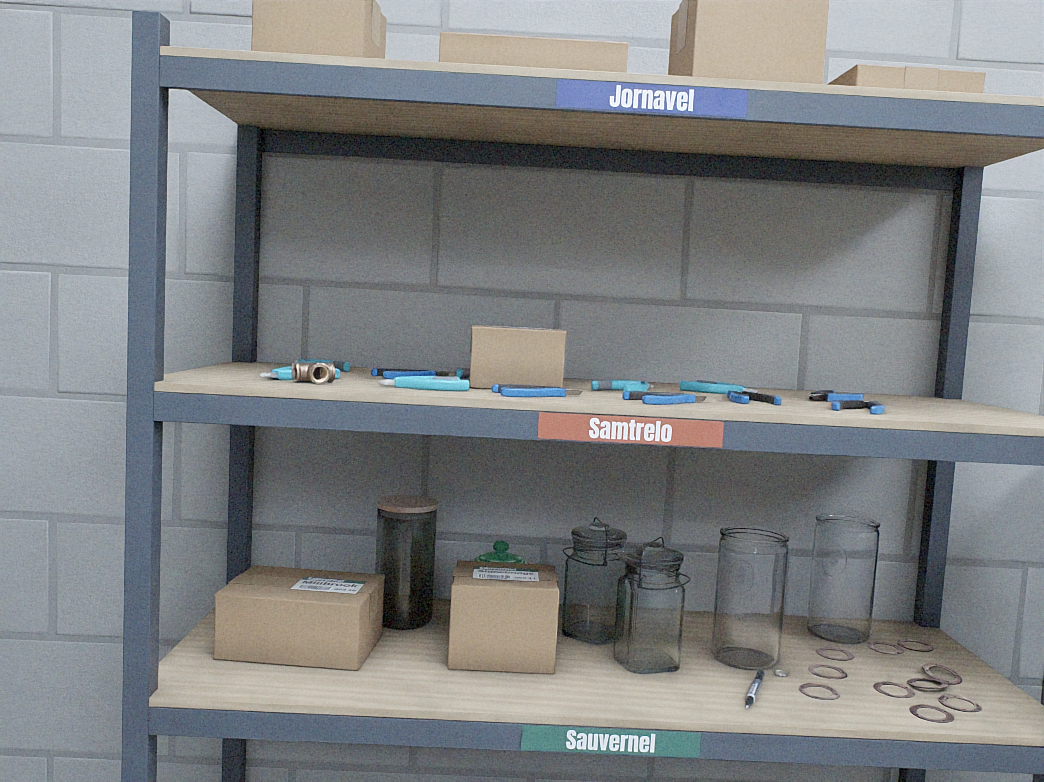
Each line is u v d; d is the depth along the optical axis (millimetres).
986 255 1663
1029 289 1670
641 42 1623
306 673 1328
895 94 1163
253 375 1363
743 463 1692
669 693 1326
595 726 1234
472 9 1612
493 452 1683
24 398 1663
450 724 1228
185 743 1724
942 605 1722
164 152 1177
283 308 1655
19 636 1704
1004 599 1723
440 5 1610
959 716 1300
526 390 1242
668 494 1697
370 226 1643
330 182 1635
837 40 1626
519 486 1689
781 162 1626
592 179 1641
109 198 1633
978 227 1659
